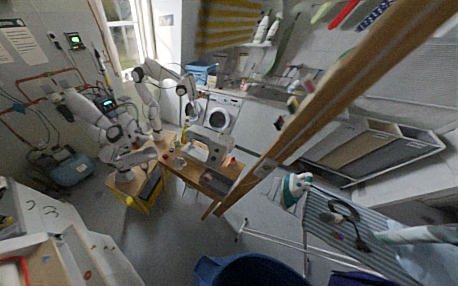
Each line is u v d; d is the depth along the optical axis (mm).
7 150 1267
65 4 1057
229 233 1347
